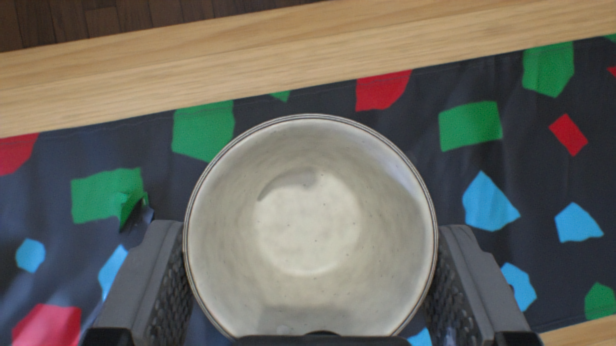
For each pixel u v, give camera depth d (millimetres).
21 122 292
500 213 325
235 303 153
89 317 294
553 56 332
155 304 114
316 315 168
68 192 294
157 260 125
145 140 299
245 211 187
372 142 141
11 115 291
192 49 304
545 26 332
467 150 323
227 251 168
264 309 163
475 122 324
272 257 195
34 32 1108
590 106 334
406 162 140
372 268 176
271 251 195
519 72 329
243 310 153
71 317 293
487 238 324
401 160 140
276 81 310
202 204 140
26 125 292
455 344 126
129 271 120
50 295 291
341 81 314
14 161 290
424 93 321
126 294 114
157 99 301
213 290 145
